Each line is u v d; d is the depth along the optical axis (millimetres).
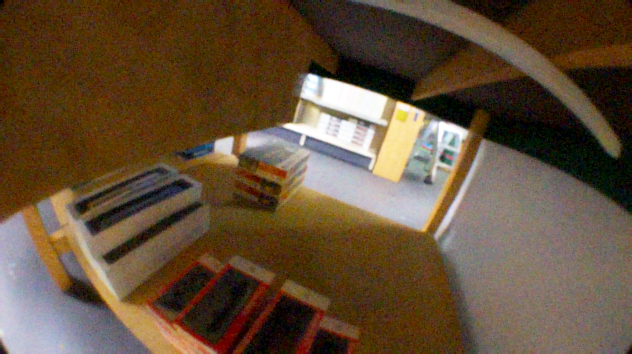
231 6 109
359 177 1973
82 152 58
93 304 314
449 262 805
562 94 92
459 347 380
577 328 108
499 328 345
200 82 119
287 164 761
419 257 725
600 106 117
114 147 76
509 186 573
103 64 54
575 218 244
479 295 509
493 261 522
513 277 398
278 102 239
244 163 737
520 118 531
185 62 101
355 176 1967
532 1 90
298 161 821
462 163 841
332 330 272
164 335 237
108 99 64
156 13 66
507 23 149
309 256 603
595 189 188
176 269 408
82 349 176
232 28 122
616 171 123
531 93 302
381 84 940
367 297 506
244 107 180
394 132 2027
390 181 2135
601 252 132
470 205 818
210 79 127
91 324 260
